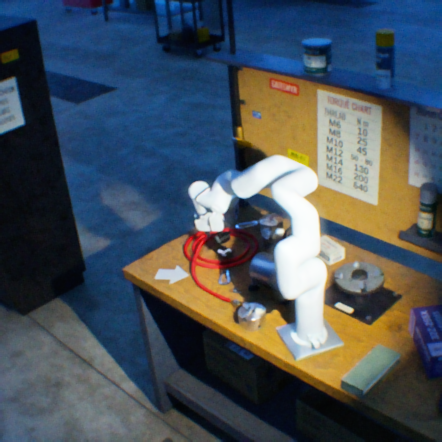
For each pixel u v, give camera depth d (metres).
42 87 3.567
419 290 2.499
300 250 2.047
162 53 8.949
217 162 5.695
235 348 2.923
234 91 2.818
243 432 2.797
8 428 3.173
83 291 4.189
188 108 6.922
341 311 2.424
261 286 2.614
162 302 2.950
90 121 6.855
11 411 3.280
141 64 8.561
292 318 2.425
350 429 2.747
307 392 2.723
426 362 2.100
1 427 3.179
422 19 9.847
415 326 2.215
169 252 2.884
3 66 3.344
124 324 3.866
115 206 5.152
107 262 4.464
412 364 2.150
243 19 10.399
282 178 2.049
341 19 10.010
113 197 5.288
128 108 7.092
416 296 2.468
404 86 2.243
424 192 2.286
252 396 2.929
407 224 2.514
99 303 4.065
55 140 3.748
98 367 3.551
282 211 4.873
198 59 8.525
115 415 3.227
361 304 2.440
